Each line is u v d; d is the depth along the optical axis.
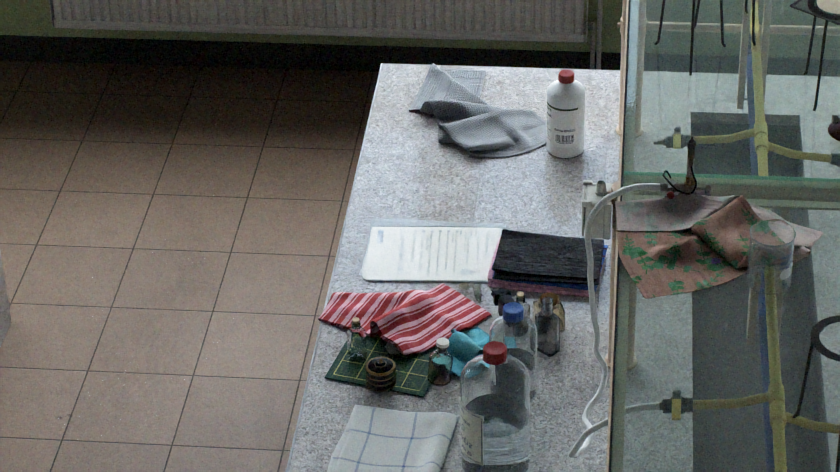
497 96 5.410
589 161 5.144
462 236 4.884
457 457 4.247
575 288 4.685
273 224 6.528
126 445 5.673
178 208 6.615
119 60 7.365
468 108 5.296
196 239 6.471
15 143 6.959
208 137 6.959
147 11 7.109
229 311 6.161
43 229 6.537
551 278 4.700
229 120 7.045
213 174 6.773
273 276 6.300
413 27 7.047
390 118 5.334
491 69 5.524
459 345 4.493
